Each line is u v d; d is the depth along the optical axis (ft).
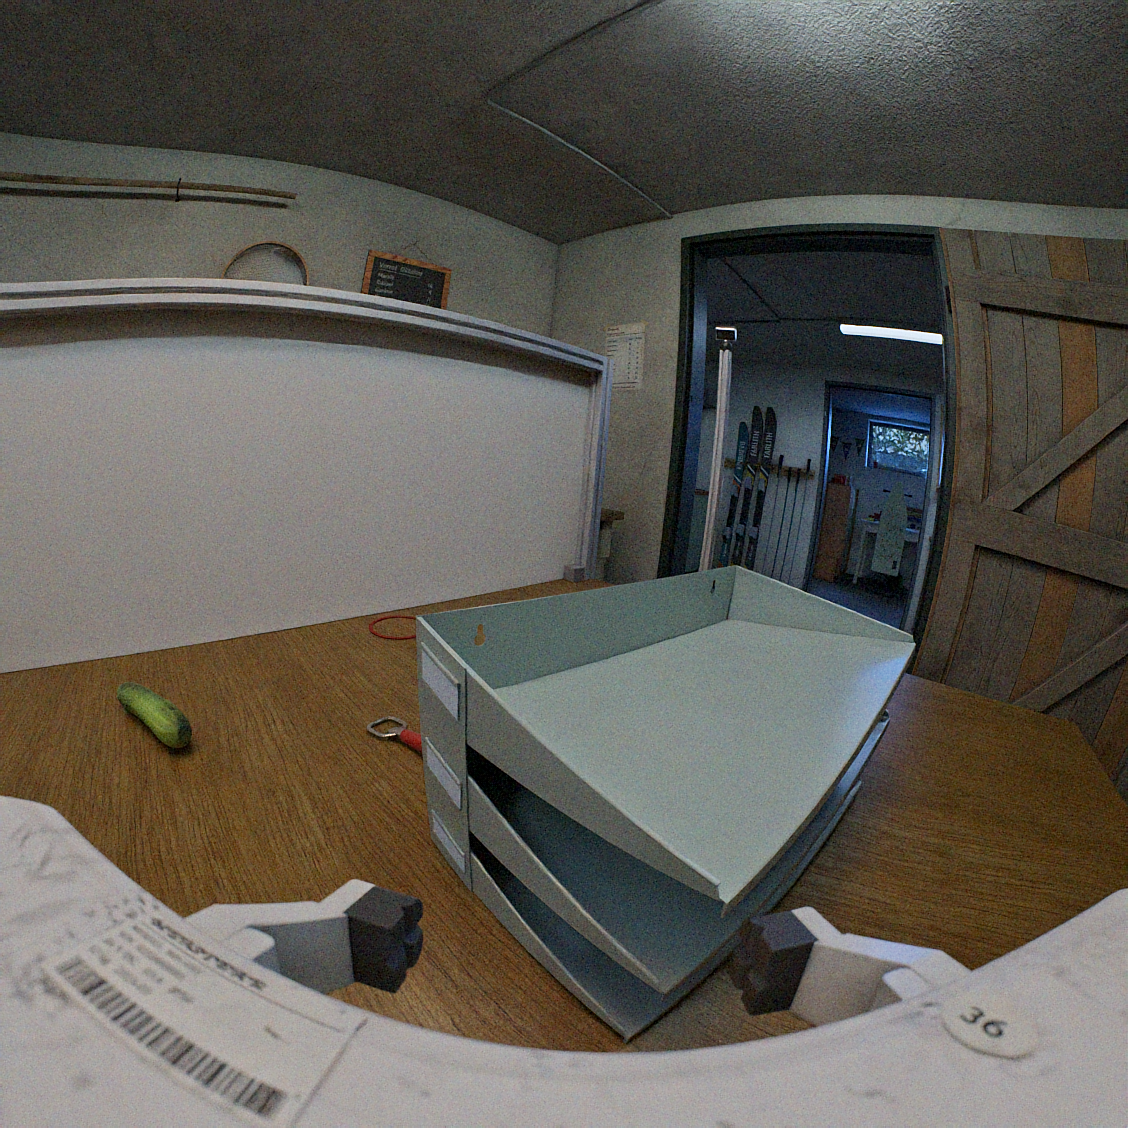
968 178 1.890
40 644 1.127
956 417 2.965
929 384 8.628
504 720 0.671
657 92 2.439
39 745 0.744
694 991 0.603
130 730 1.076
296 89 2.012
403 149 3.491
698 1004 0.566
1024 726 1.362
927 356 7.261
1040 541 2.326
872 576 16.597
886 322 6.384
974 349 2.591
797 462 11.964
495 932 0.777
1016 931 0.428
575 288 6.324
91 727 0.980
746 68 1.833
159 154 2.058
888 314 6.070
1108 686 1.676
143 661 1.548
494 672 1.074
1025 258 1.857
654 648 1.389
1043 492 2.302
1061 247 1.503
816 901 0.803
